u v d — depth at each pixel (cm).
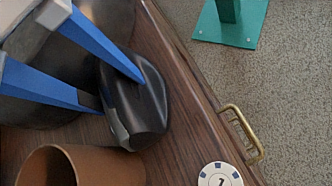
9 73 11.1
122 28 22.5
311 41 85.6
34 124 21.9
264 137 82.1
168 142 18.2
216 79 99.7
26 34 19.0
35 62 17.3
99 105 17.5
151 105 17.4
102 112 17.4
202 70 104.5
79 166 11.2
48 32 17.2
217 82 98.9
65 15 8.8
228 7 91.5
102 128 22.0
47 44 17.2
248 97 90.2
